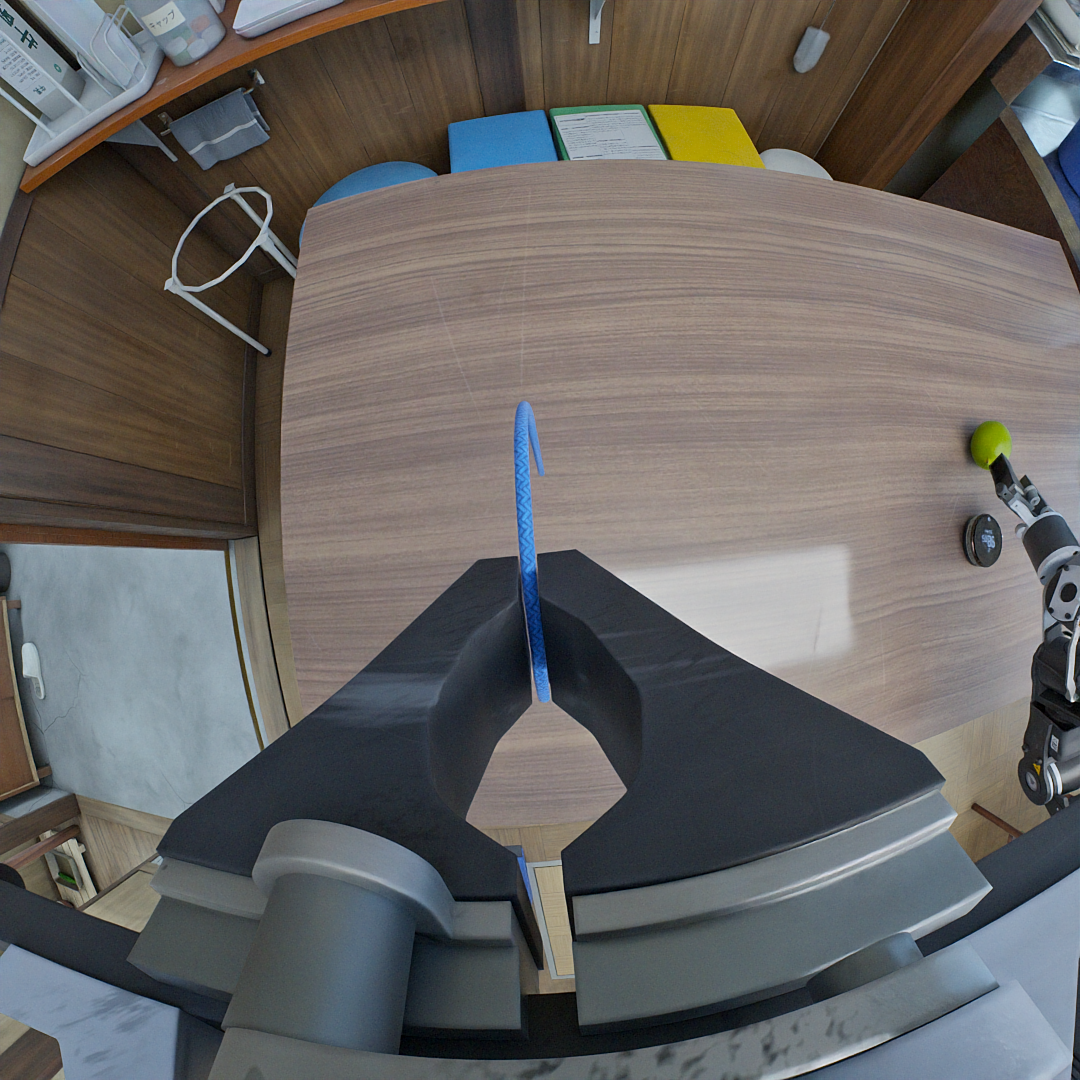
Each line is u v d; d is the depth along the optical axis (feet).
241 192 3.020
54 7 0.825
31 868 3.858
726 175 1.592
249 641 4.282
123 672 4.364
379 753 0.169
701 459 1.531
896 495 1.488
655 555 1.521
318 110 2.440
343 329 1.617
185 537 3.647
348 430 1.591
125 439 2.545
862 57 2.038
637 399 1.551
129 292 2.450
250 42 1.243
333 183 3.332
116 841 4.248
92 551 4.482
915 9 1.496
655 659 0.214
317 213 1.666
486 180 1.633
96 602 4.439
